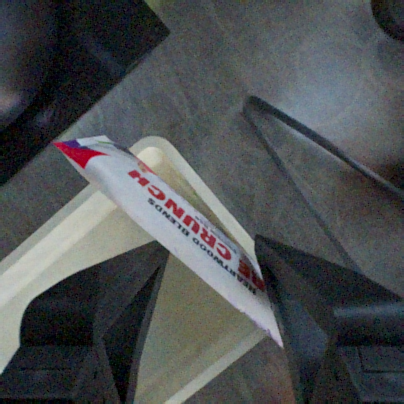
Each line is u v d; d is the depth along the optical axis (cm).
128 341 10.1
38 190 27.4
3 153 27.3
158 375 26.1
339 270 8.9
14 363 6.6
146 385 26.2
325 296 7.3
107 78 26.5
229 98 26.0
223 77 26.0
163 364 26.2
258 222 25.8
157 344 26.3
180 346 26.1
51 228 22.6
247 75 25.8
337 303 6.9
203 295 25.9
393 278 24.9
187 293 26.0
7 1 19.9
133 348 9.9
